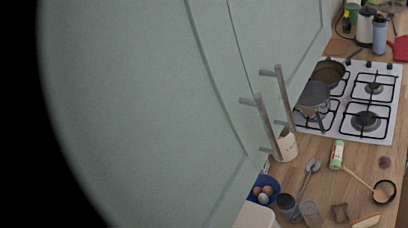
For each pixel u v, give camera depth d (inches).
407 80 58.85
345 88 56.78
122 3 7.83
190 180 11.39
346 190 37.14
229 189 14.42
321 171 40.45
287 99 19.02
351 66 63.92
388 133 46.45
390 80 58.91
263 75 18.30
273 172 40.14
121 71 7.88
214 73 13.56
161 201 8.98
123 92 7.92
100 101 6.71
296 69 25.20
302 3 25.88
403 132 46.61
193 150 11.97
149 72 9.41
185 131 11.52
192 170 11.68
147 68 9.30
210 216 12.35
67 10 5.28
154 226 7.99
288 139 39.98
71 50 5.51
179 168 10.73
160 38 10.04
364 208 34.14
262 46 18.59
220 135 14.45
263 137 19.12
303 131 47.80
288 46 23.58
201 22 12.35
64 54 5.19
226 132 15.07
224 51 14.39
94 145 6.04
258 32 17.94
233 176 15.26
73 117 5.31
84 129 5.72
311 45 28.54
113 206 6.05
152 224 7.91
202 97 12.98
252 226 24.99
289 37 23.65
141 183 8.05
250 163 17.19
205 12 12.59
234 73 15.44
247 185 16.60
